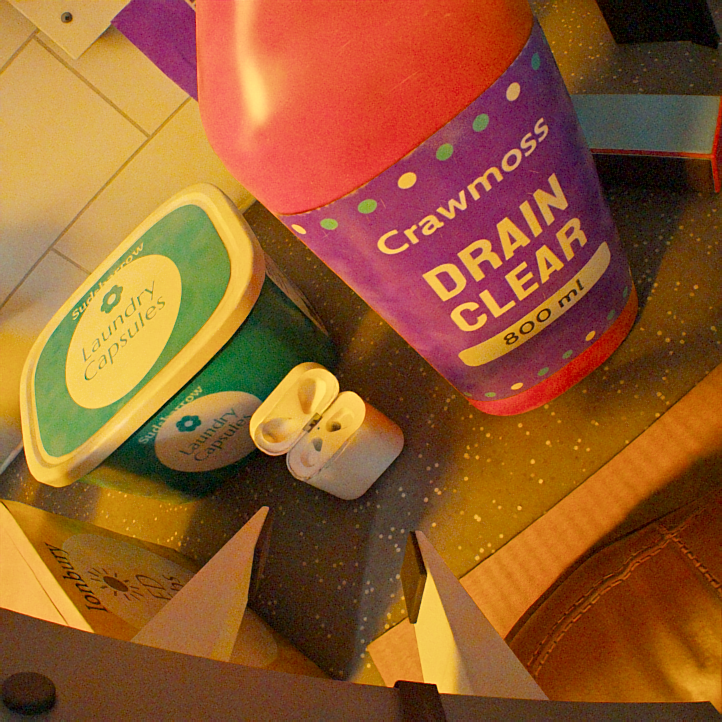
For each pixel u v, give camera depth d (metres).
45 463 0.288
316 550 0.292
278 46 0.124
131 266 0.322
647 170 0.267
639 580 0.172
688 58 0.298
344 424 0.268
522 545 0.239
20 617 0.072
